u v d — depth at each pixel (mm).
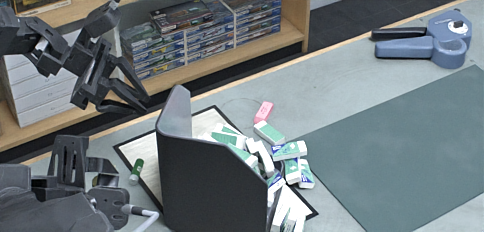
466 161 1260
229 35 2870
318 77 1439
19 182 757
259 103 1381
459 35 1482
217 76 2893
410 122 1336
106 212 864
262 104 1362
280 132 1322
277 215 1142
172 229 1151
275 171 1239
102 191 863
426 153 1276
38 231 545
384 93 1404
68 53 1106
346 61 1478
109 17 1056
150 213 844
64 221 553
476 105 1373
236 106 1375
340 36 3148
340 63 1473
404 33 1509
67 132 2654
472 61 1483
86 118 2645
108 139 1309
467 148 1285
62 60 1089
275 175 1183
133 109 1138
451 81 1427
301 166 1236
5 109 2657
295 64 1470
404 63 1475
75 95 1068
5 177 751
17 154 2587
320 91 1408
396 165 1254
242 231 1113
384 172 1242
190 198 1093
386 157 1269
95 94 1104
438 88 1410
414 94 1396
